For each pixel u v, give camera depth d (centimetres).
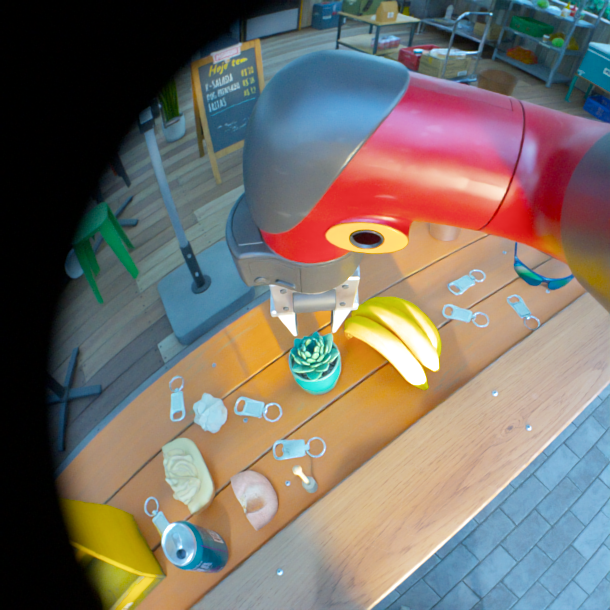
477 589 142.2
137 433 48.5
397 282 75.7
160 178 93.1
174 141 197.7
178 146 196.2
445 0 354.6
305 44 314.0
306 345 55.5
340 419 61.5
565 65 363.3
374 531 51.3
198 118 161.7
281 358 62.7
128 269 140.4
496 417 63.5
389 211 18.9
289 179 14.6
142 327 141.0
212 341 59.8
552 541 158.0
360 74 13.1
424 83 15.3
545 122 17.5
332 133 13.5
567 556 156.8
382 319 61.8
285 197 15.6
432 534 53.4
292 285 26.0
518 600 144.4
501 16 353.9
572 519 164.3
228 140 174.5
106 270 143.1
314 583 45.8
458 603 138.0
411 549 51.7
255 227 21.9
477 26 340.0
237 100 159.7
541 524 160.0
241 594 41.6
